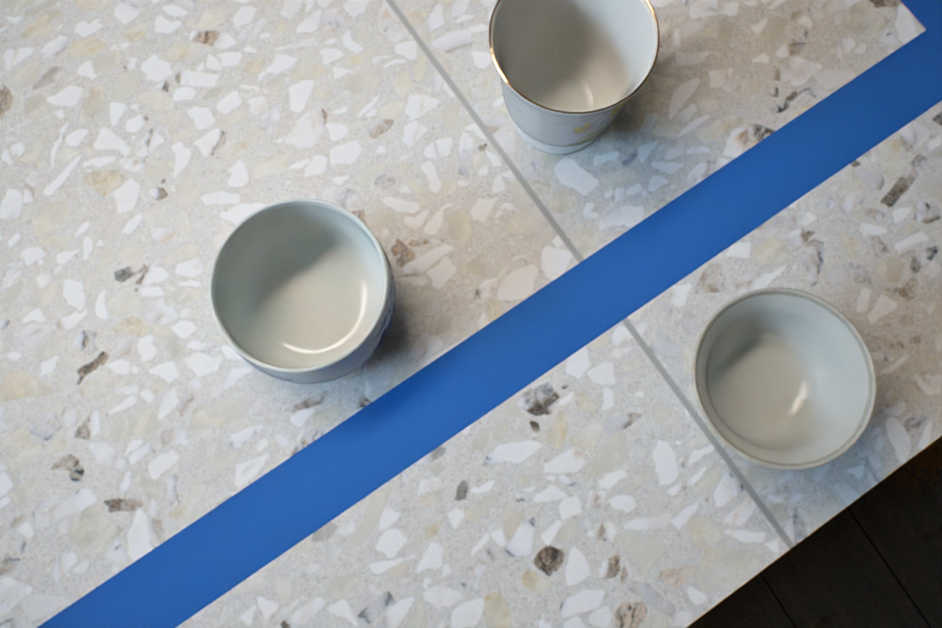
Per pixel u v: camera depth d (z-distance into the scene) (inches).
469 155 18.30
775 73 18.70
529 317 17.43
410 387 17.11
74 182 18.23
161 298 17.60
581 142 17.23
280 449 16.85
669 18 19.04
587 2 16.72
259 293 17.23
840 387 15.80
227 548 16.41
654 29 15.66
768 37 18.90
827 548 44.84
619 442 16.83
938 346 17.23
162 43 19.00
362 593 16.20
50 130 18.52
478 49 18.90
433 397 17.06
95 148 18.41
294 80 18.76
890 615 44.03
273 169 18.26
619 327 17.38
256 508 16.58
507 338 17.33
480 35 18.98
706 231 17.84
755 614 44.10
